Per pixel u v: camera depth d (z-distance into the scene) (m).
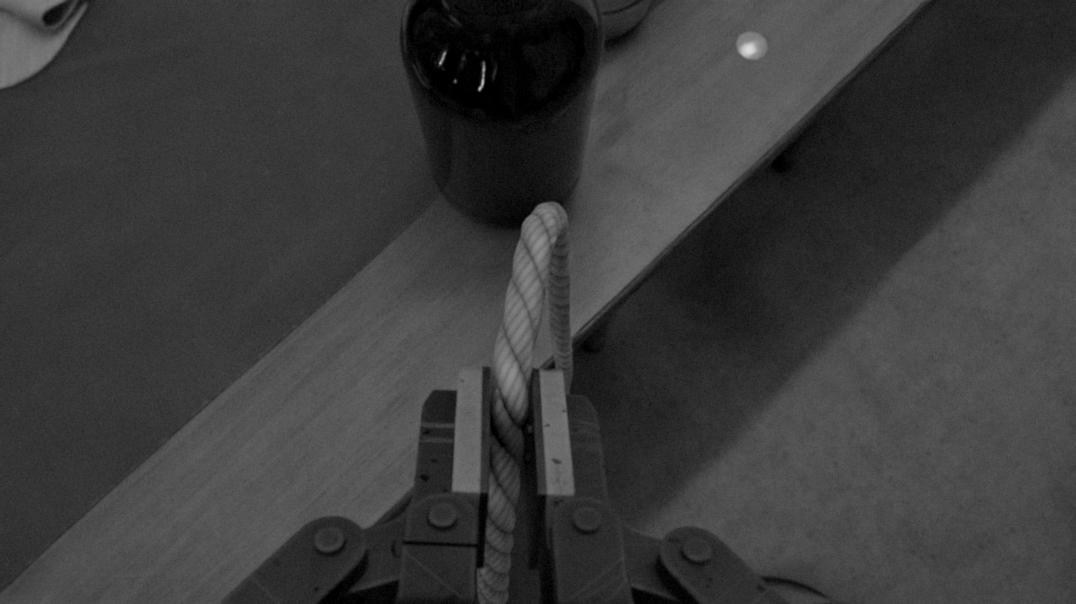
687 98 0.439
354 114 0.436
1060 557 1.080
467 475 0.154
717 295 1.177
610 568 0.138
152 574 0.377
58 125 0.436
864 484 1.108
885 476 1.111
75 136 0.435
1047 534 1.088
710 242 1.197
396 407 0.398
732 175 0.428
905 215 1.207
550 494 0.152
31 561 0.378
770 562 1.083
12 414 0.396
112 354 0.404
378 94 0.439
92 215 0.423
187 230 0.420
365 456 0.392
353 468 0.390
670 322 1.167
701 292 1.178
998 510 1.097
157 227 0.421
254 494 0.387
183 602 0.374
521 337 0.175
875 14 0.452
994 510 1.097
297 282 0.413
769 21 0.451
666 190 0.425
